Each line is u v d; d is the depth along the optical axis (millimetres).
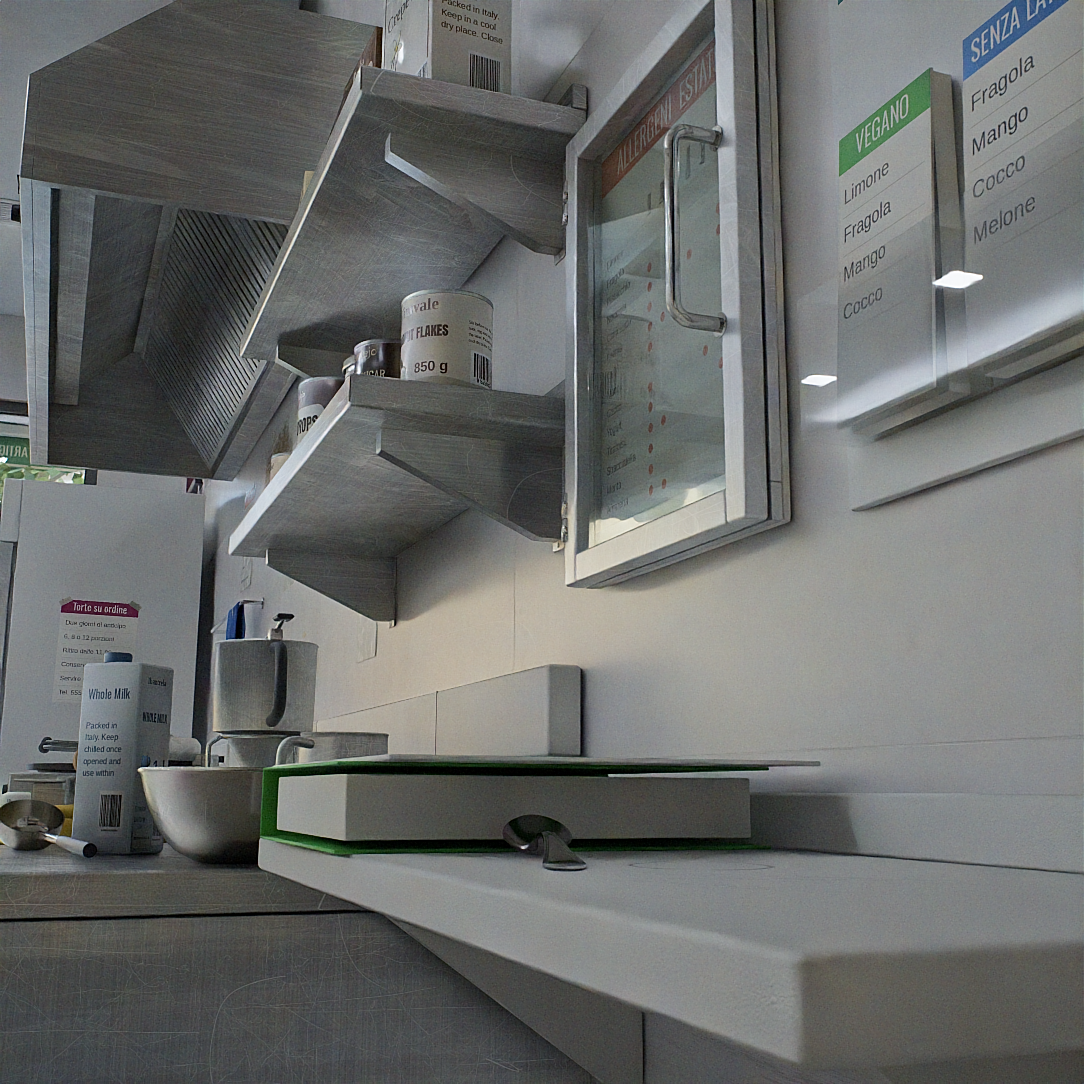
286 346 2104
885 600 854
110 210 2928
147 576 4438
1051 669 707
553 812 872
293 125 2331
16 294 5795
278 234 2645
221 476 4174
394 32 1563
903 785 821
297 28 2369
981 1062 424
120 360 4168
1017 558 739
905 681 828
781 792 956
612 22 1391
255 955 1138
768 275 998
